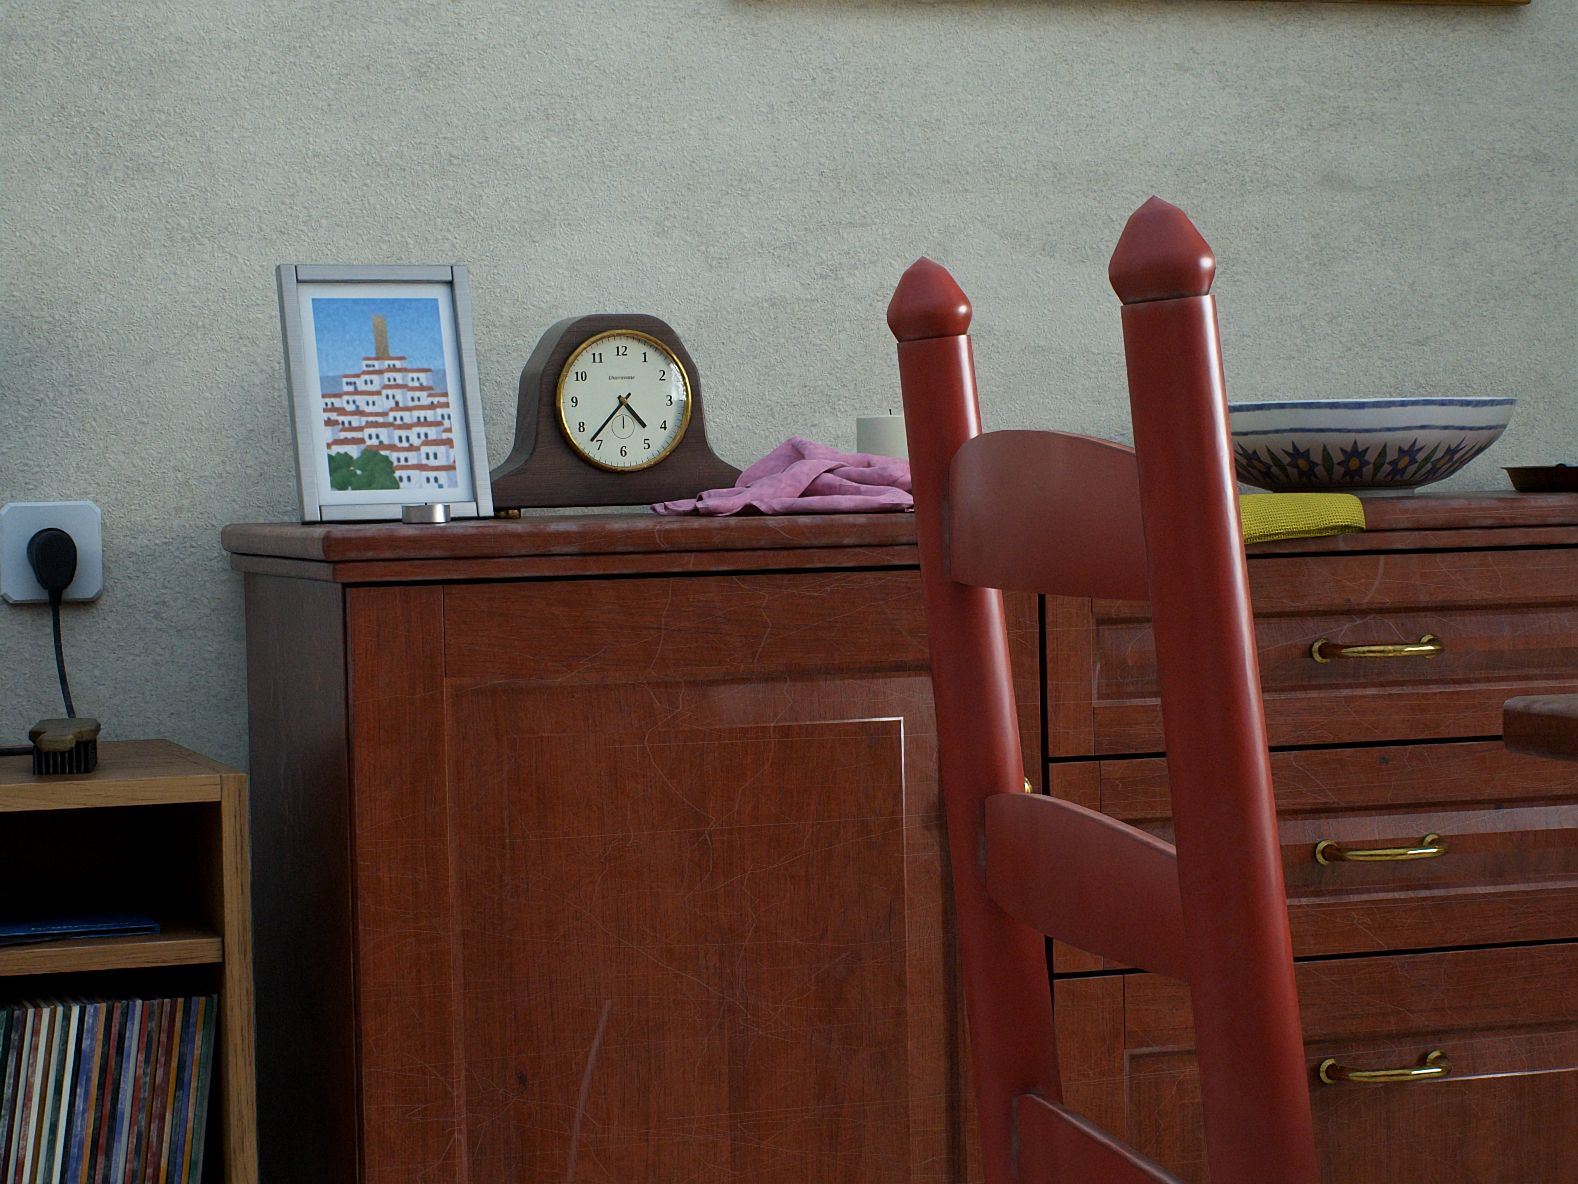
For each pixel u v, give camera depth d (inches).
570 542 107.31
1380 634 116.64
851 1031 111.27
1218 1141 47.69
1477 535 117.01
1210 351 47.11
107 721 121.83
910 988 111.89
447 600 106.97
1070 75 132.07
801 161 128.95
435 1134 107.25
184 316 122.30
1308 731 115.80
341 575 105.53
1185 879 47.66
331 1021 110.35
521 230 125.84
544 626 107.91
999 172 131.30
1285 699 115.52
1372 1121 116.89
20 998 108.42
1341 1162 116.58
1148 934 50.10
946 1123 112.61
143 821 121.18
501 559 107.02
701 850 109.64
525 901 107.97
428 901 107.01
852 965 111.23
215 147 122.48
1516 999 118.37
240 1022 106.99
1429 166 136.68
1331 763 116.08
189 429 122.44
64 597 120.85
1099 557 50.06
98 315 121.40
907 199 130.23
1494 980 118.10
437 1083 107.23
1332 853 115.42
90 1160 107.16
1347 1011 116.47
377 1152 106.72
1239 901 47.26
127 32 121.47
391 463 114.82
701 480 121.05
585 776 108.45
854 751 111.08
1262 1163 47.42
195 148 122.27
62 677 119.54
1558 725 67.25
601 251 126.75
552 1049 108.34
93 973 113.46
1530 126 137.97
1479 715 117.69
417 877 106.89
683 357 120.72
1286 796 115.61
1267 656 115.33
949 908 112.39
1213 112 133.87
